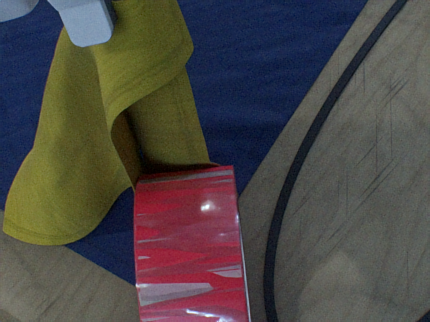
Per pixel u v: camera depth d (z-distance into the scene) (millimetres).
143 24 358
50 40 603
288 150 548
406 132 548
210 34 595
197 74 580
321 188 534
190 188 412
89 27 347
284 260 513
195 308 382
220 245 387
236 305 381
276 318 495
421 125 549
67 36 367
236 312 381
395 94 562
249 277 510
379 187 531
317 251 514
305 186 535
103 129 449
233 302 381
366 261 509
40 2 620
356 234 518
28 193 492
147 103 397
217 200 402
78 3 339
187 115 405
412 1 596
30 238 529
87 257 523
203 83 576
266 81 573
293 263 512
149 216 399
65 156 446
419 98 559
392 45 580
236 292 382
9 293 517
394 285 501
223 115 563
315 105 562
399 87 564
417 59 573
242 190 536
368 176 535
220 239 389
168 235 392
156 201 406
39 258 526
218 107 566
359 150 544
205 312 382
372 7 596
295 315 497
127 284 514
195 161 433
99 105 426
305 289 504
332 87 568
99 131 448
